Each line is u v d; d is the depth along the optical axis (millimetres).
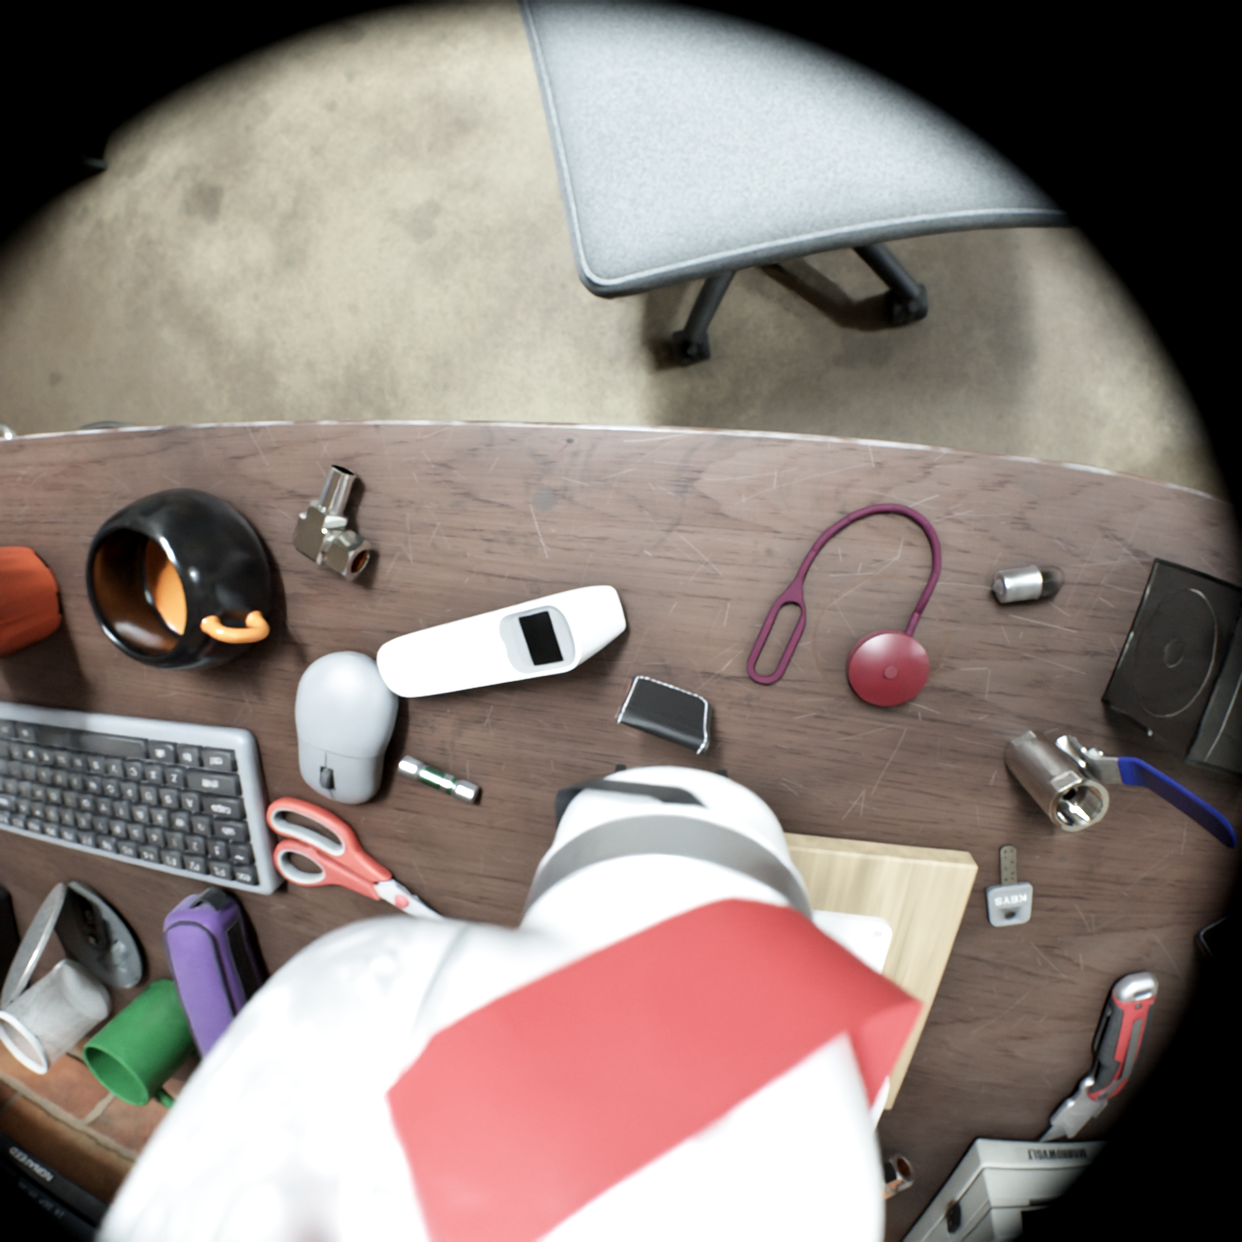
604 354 953
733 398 927
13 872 615
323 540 347
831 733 330
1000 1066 372
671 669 342
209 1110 87
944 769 320
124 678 460
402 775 418
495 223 923
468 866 429
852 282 826
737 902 125
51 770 499
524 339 977
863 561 297
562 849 161
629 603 336
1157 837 297
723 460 299
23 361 1251
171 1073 538
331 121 920
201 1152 81
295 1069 92
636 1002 100
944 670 303
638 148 477
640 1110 82
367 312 1025
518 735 383
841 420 896
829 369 876
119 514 337
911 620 296
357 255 994
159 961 584
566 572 339
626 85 456
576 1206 71
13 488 430
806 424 911
